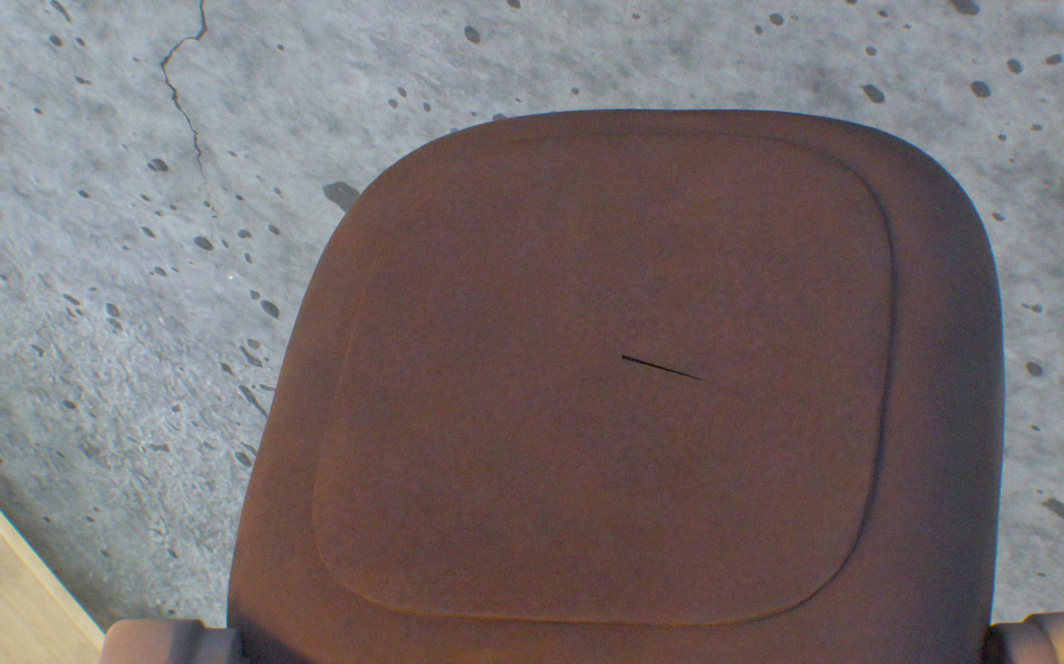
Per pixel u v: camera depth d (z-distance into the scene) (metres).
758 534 0.195
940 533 0.196
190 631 0.198
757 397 0.204
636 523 0.198
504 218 0.221
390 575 0.199
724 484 0.199
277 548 0.204
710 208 0.218
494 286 0.216
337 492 0.205
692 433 0.203
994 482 0.206
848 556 0.193
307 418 0.212
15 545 2.532
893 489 0.197
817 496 0.197
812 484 0.198
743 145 0.222
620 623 0.193
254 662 0.201
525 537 0.199
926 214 0.215
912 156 0.221
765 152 0.221
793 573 0.193
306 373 0.216
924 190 0.217
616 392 0.207
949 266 0.212
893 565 0.193
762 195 0.218
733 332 0.209
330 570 0.200
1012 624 0.203
